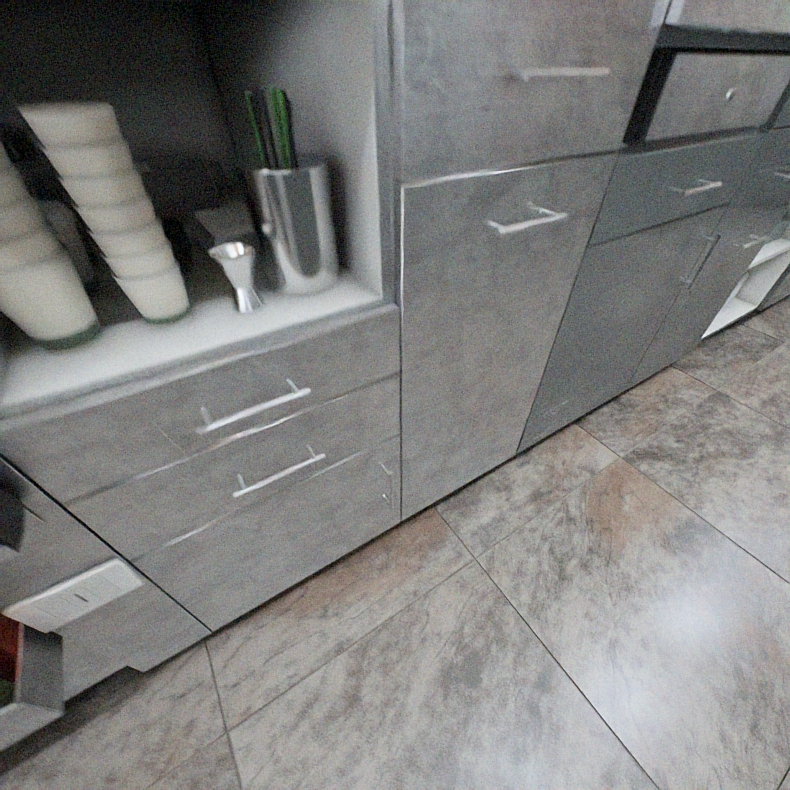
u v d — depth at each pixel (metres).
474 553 0.940
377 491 0.742
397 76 0.338
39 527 0.397
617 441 1.217
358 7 0.319
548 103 0.432
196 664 0.763
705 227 0.848
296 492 0.602
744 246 0.967
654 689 0.746
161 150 0.748
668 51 0.503
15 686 0.448
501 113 0.407
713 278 1.073
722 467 1.148
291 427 0.512
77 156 0.304
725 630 0.824
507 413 0.856
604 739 0.691
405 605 0.850
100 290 0.481
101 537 0.449
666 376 1.464
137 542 0.483
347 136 0.410
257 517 0.586
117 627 0.558
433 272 0.487
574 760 0.669
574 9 0.383
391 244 0.451
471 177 0.434
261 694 0.730
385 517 0.829
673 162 0.634
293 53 0.440
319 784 0.642
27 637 0.468
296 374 0.463
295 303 0.473
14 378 0.361
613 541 0.969
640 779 0.653
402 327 0.515
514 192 0.482
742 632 0.822
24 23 0.578
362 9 0.316
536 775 0.655
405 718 0.707
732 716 0.718
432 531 0.980
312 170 0.400
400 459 0.727
